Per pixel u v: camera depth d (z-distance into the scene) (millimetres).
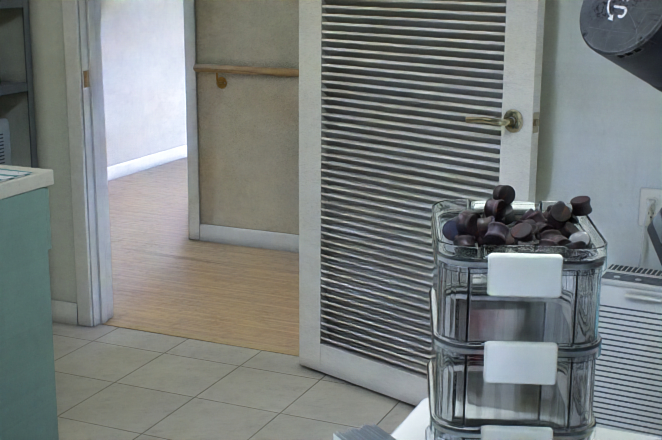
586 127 3261
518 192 3028
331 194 3535
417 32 3197
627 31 578
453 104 3135
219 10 5151
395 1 3219
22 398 2468
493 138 3058
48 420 2564
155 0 7211
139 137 7199
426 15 3168
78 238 4093
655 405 3059
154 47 7256
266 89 5140
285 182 5204
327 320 3756
